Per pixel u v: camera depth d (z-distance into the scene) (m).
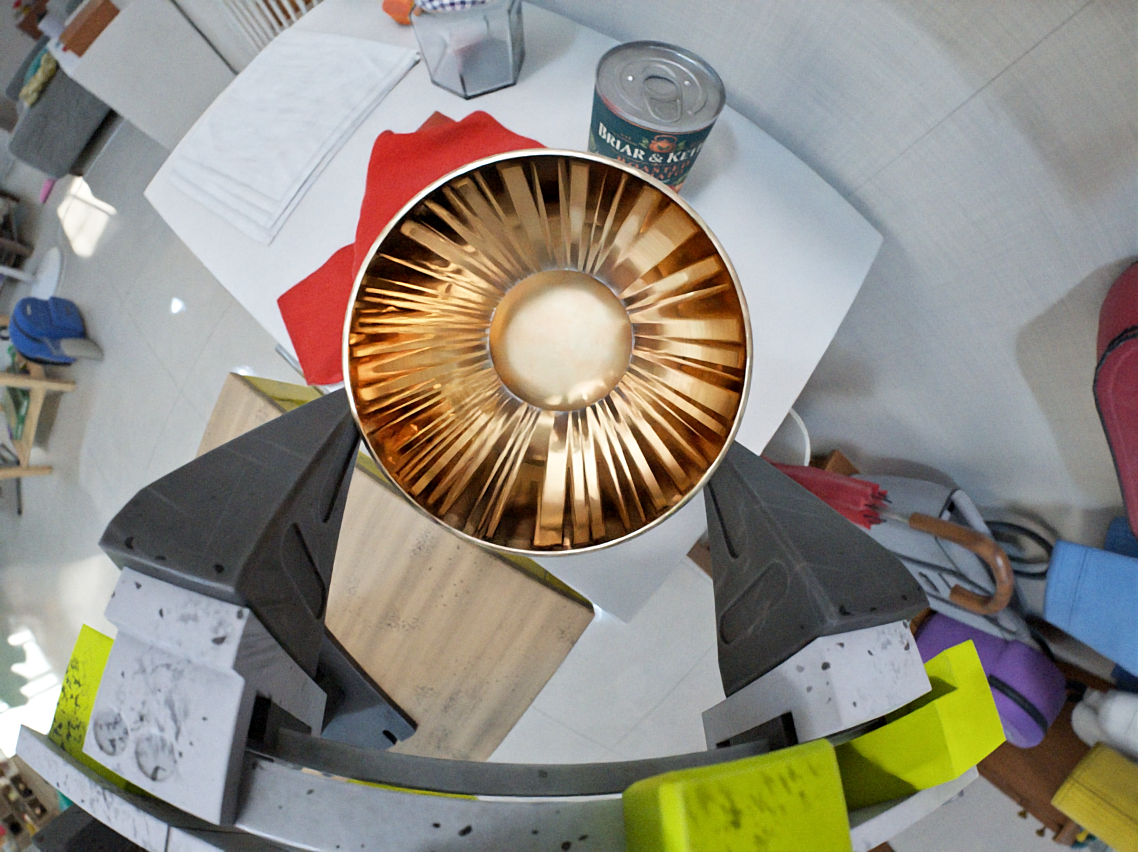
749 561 0.074
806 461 0.675
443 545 0.285
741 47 0.225
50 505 1.098
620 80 0.174
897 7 0.114
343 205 0.270
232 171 0.264
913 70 0.145
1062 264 0.148
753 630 0.068
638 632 1.129
